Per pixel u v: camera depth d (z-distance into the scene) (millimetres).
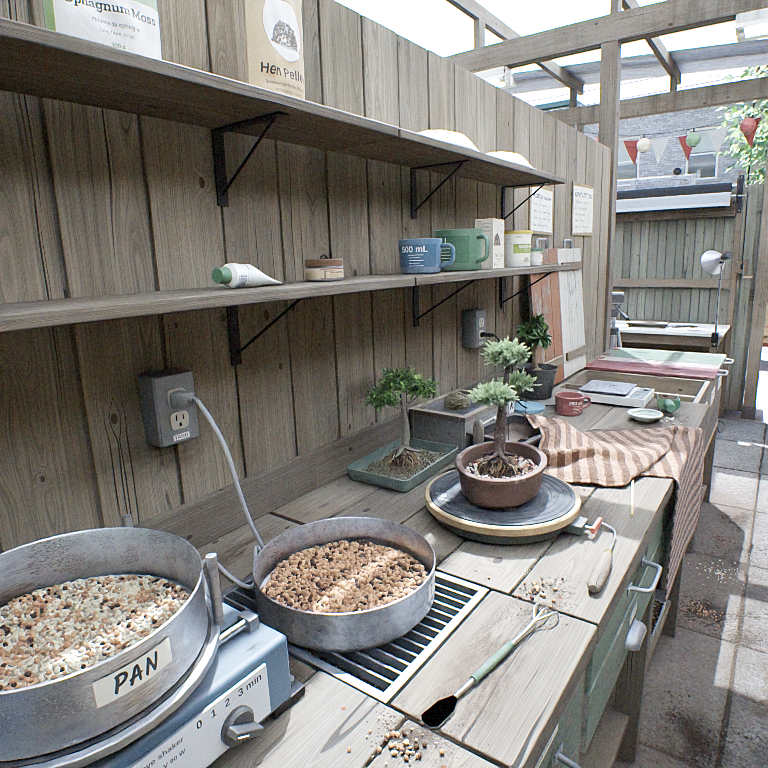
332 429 1298
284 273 1130
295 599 773
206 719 500
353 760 539
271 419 1136
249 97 777
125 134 829
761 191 4082
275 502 1105
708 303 4406
